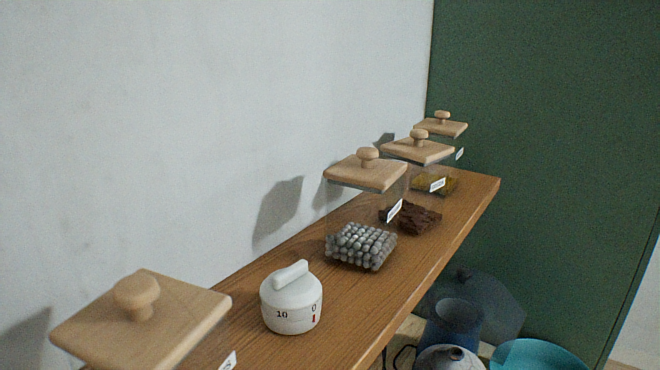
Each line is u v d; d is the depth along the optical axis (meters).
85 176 0.336
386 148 0.614
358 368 0.388
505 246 0.973
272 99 0.518
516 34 0.811
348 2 0.609
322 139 0.637
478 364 0.752
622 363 2.045
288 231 0.617
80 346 0.219
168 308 0.257
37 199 0.305
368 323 0.441
